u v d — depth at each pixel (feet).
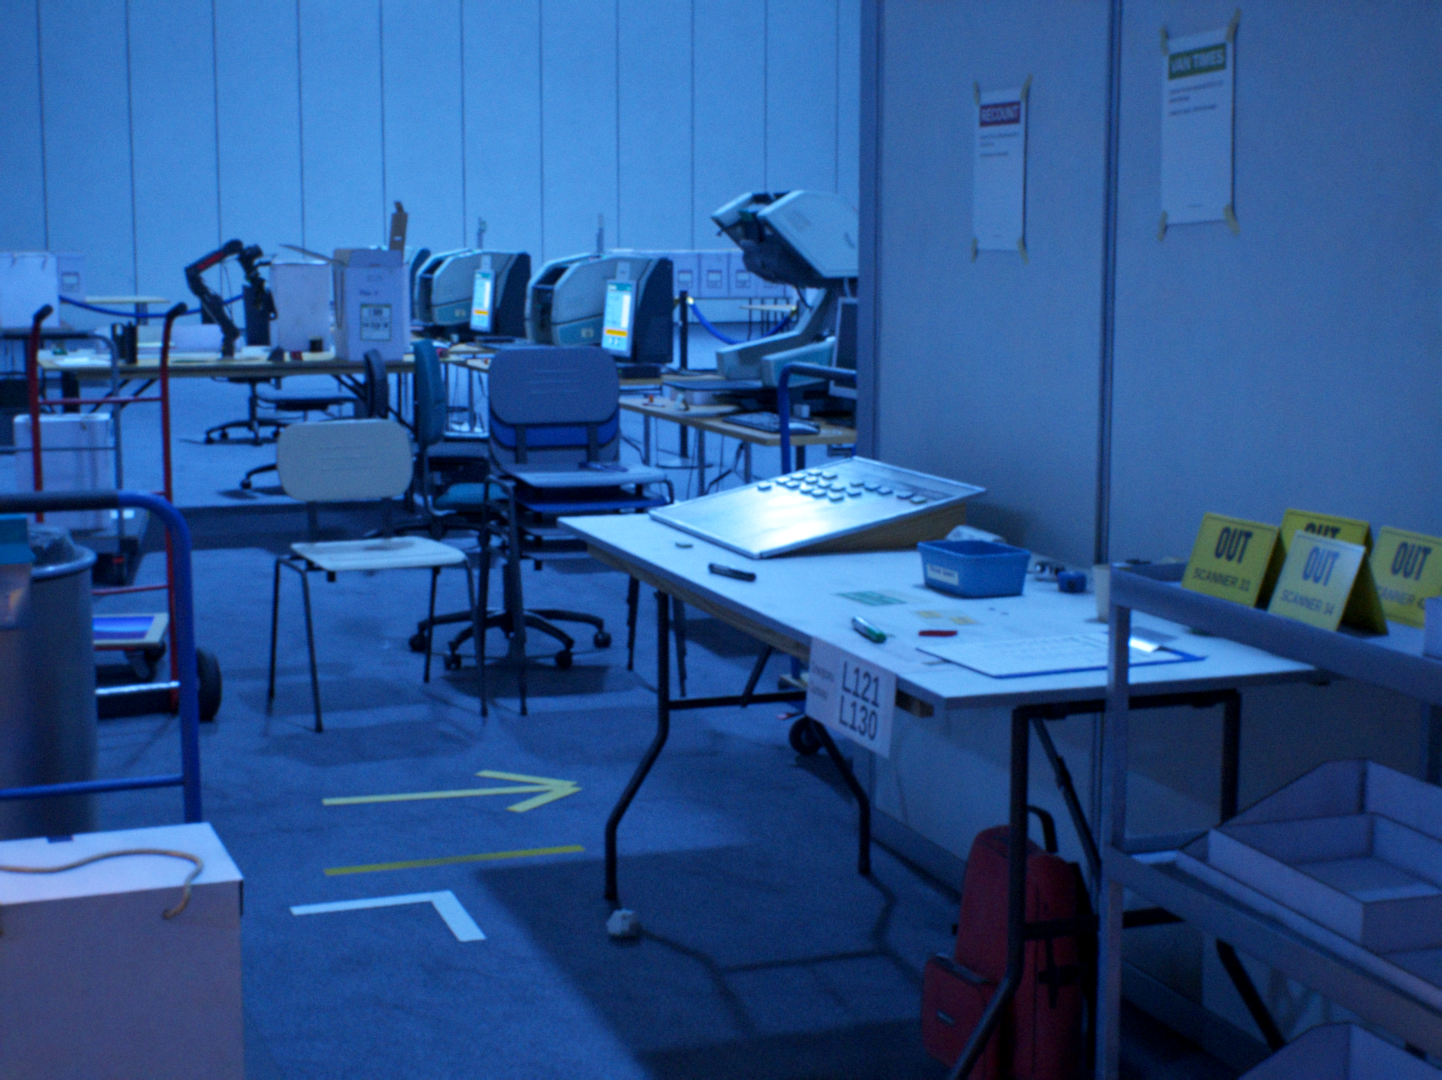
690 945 13.779
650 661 22.835
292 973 13.245
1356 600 8.128
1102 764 12.957
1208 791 11.874
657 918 14.319
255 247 32.591
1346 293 10.511
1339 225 10.538
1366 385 10.398
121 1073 8.075
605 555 14.012
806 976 13.210
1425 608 8.111
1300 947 7.869
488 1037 12.202
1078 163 12.890
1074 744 13.266
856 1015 12.554
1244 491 11.413
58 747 11.159
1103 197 12.610
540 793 17.487
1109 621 9.067
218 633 24.374
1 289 43.048
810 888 14.976
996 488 14.086
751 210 24.495
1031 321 13.533
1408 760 10.229
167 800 17.249
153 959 8.065
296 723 19.945
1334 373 10.632
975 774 14.568
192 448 44.892
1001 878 11.360
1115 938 9.216
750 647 23.607
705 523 14.049
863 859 15.300
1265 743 11.338
